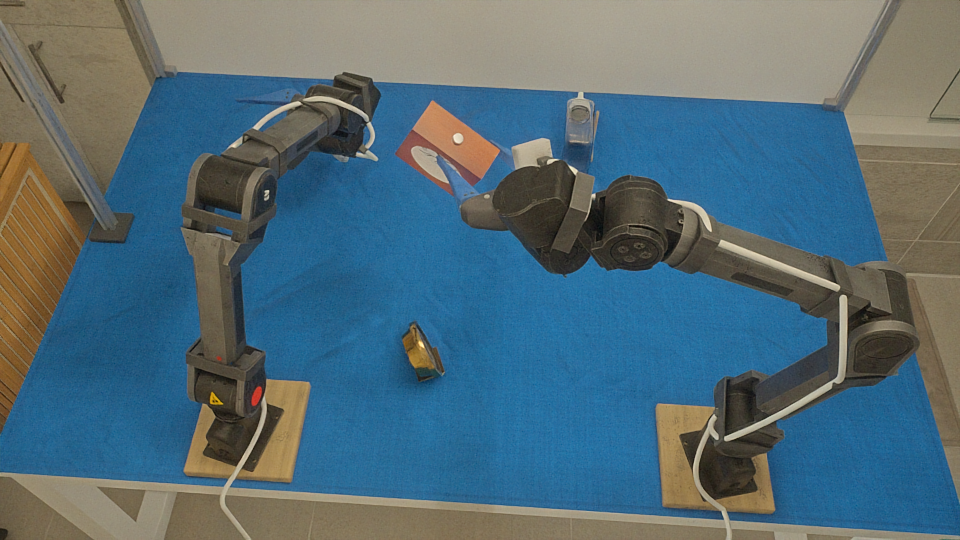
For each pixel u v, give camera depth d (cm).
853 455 114.0
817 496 110.5
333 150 120.5
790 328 126.3
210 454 111.0
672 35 145.0
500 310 127.7
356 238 135.9
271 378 120.3
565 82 155.8
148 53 154.0
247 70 158.6
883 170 189.3
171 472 111.7
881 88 242.5
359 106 114.6
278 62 156.3
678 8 140.2
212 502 184.0
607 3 140.3
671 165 146.4
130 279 130.6
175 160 146.0
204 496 184.8
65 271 183.6
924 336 210.1
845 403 118.8
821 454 114.1
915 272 222.5
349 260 133.2
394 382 120.1
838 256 134.6
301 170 144.9
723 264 72.5
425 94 156.8
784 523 108.3
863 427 116.5
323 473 111.8
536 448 114.2
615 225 70.4
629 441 115.0
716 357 123.1
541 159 76.0
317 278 131.1
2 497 184.3
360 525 181.2
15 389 166.6
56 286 179.4
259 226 90.9
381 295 129.2
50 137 116.8
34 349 171.2
